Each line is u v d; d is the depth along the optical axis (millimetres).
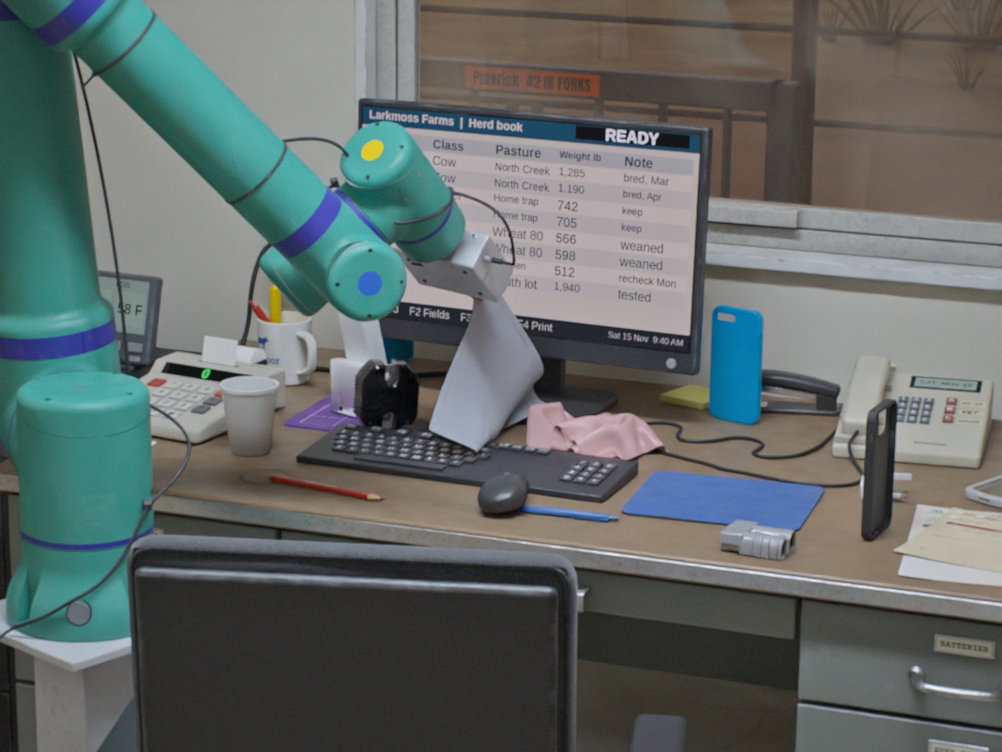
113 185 4192
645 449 3542
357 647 2433
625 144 3599
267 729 2473
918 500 3362
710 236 3890
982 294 3735
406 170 3241
